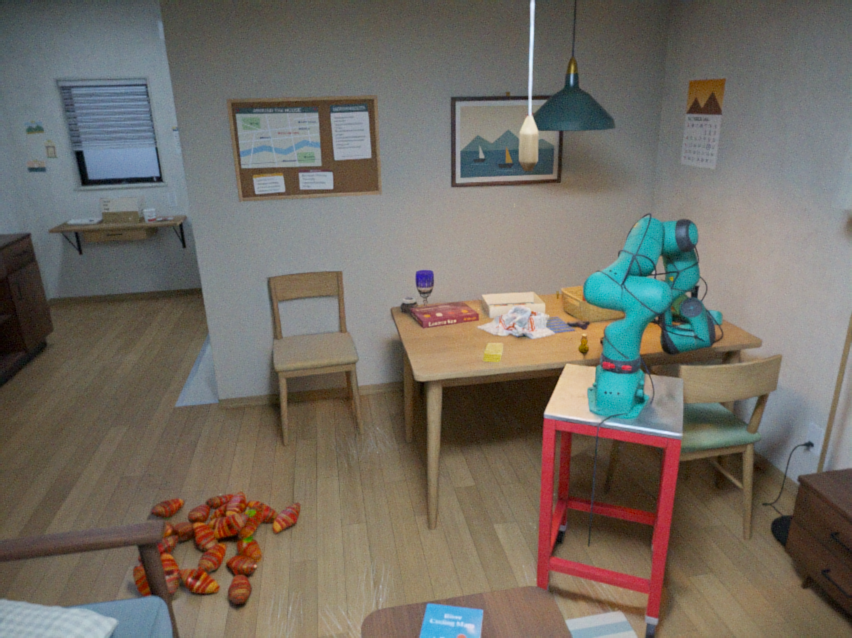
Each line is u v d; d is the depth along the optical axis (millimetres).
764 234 2671
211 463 2964
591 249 3588
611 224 3559
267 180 3134
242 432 3240
